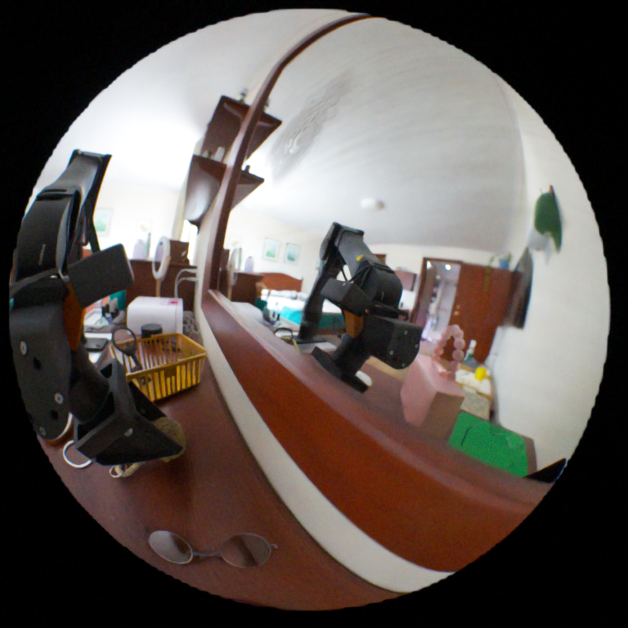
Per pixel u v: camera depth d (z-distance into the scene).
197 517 0.098
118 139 0.815
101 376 0.102
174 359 0.396
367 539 0.069
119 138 0.808
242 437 0.253
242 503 0.135
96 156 0.093
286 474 0.151
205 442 0.207
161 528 0.063
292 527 0.117
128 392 0.123
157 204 2.403
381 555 0.055
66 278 0.067
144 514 0.067
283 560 0.074
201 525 0.091
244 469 0.183
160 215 2.501
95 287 0.075
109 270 0.081
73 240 0.089
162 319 0.497
